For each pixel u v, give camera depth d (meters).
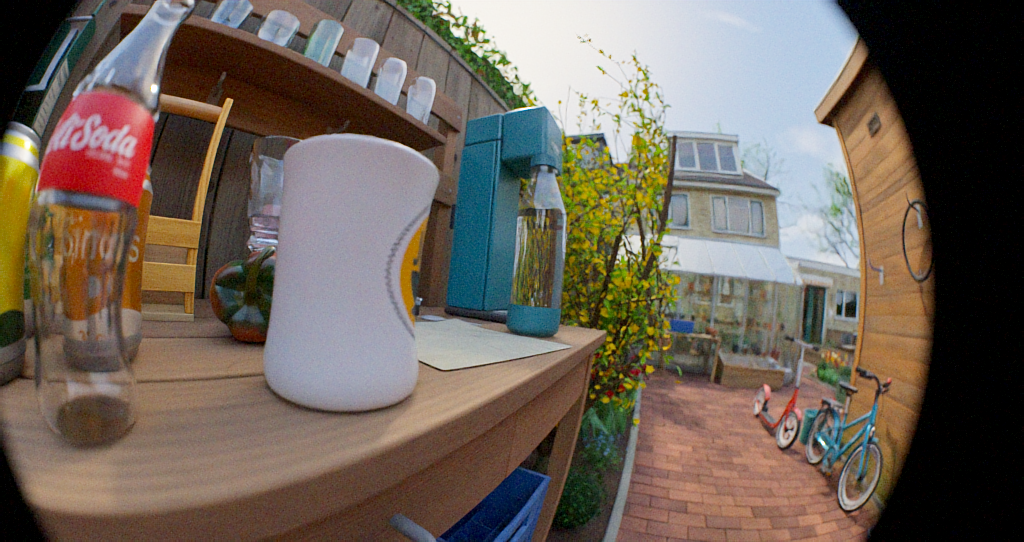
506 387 0.186
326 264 0.116
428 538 0.123
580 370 0.514
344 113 0.489
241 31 0.227
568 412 0.583
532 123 0.549
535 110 0.545
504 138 0.589
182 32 0.163
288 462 0.076
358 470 0.089
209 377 0.123
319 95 0.418
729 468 1.069
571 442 0.572
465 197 0.645
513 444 0.275
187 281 0.218
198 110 0.227
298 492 0.069
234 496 0.053
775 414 1.595
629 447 1.507
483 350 0.291
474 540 0.562
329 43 0.440
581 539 0.809
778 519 0.474
